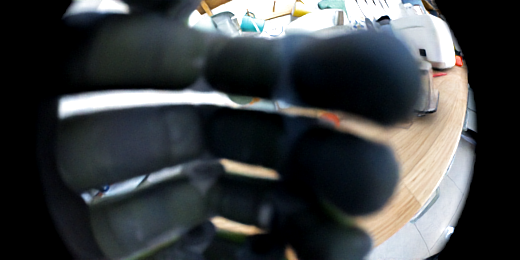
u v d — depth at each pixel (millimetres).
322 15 148
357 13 345
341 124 154
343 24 143
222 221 100
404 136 72
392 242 215
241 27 388
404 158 58
